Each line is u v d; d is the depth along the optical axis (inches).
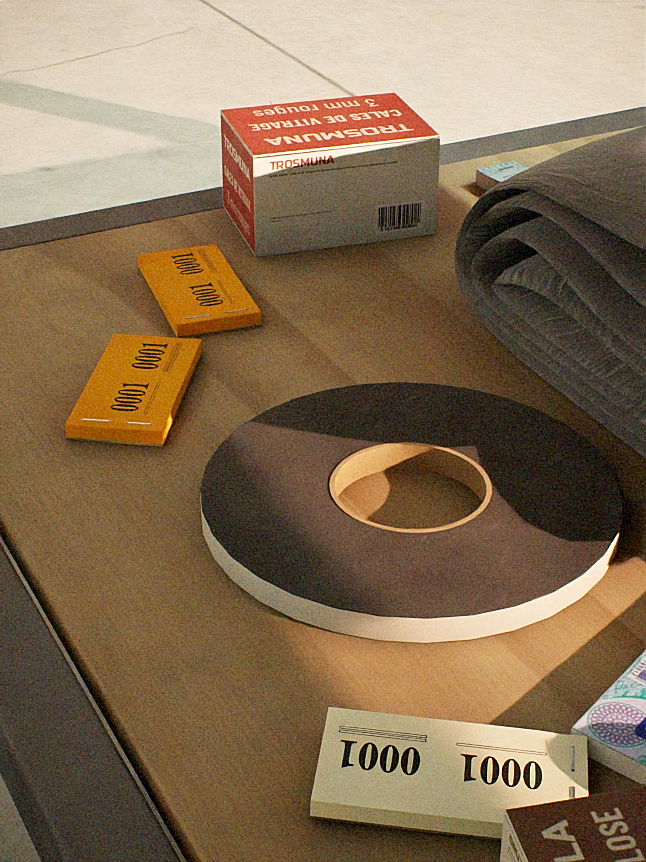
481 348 35.64
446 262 39.69
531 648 26.27
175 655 26.06
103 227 41.78
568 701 25.11
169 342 34.98
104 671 25.69
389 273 39.10
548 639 26.48
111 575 28.00
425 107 75.76
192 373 34.37
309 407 32.13
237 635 26.53
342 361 35.06
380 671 25.73
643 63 81.96
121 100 76.42
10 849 33.80
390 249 40.36
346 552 27.68
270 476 29.84
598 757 23.86
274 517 28.63
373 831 22.62
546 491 29.43
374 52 83.37
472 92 77.75
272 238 39.78
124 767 23.92
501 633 26.61
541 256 34.77
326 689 25.33
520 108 75.71
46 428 32.44
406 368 34.79
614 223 30.82
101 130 72.73
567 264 32.51
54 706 25.11
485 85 78.70
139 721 24.64
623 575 28.08
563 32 86.73
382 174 39.81
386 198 40.21
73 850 22.42
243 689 25.32
